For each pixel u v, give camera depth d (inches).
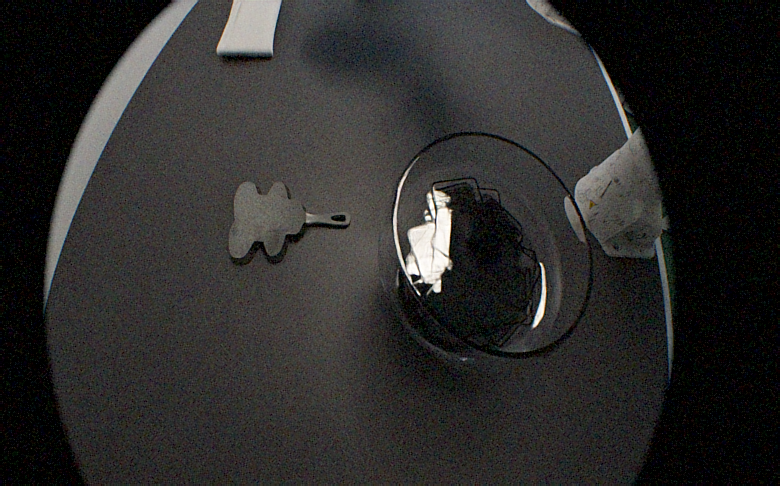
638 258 19.48
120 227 18.41
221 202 19.15
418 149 20.97
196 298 17.27
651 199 15.17
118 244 18.06
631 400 16.50
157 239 18.25
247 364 16.34
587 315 17.99
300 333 16.95
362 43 24.20
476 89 23.18
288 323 17.08
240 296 17.41
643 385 16.78
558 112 23.15
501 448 15.61
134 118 21.24
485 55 24.66
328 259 18.30
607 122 23.53
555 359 17.10
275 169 20.01
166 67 23.02
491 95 23.09
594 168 21.09
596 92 24.75
